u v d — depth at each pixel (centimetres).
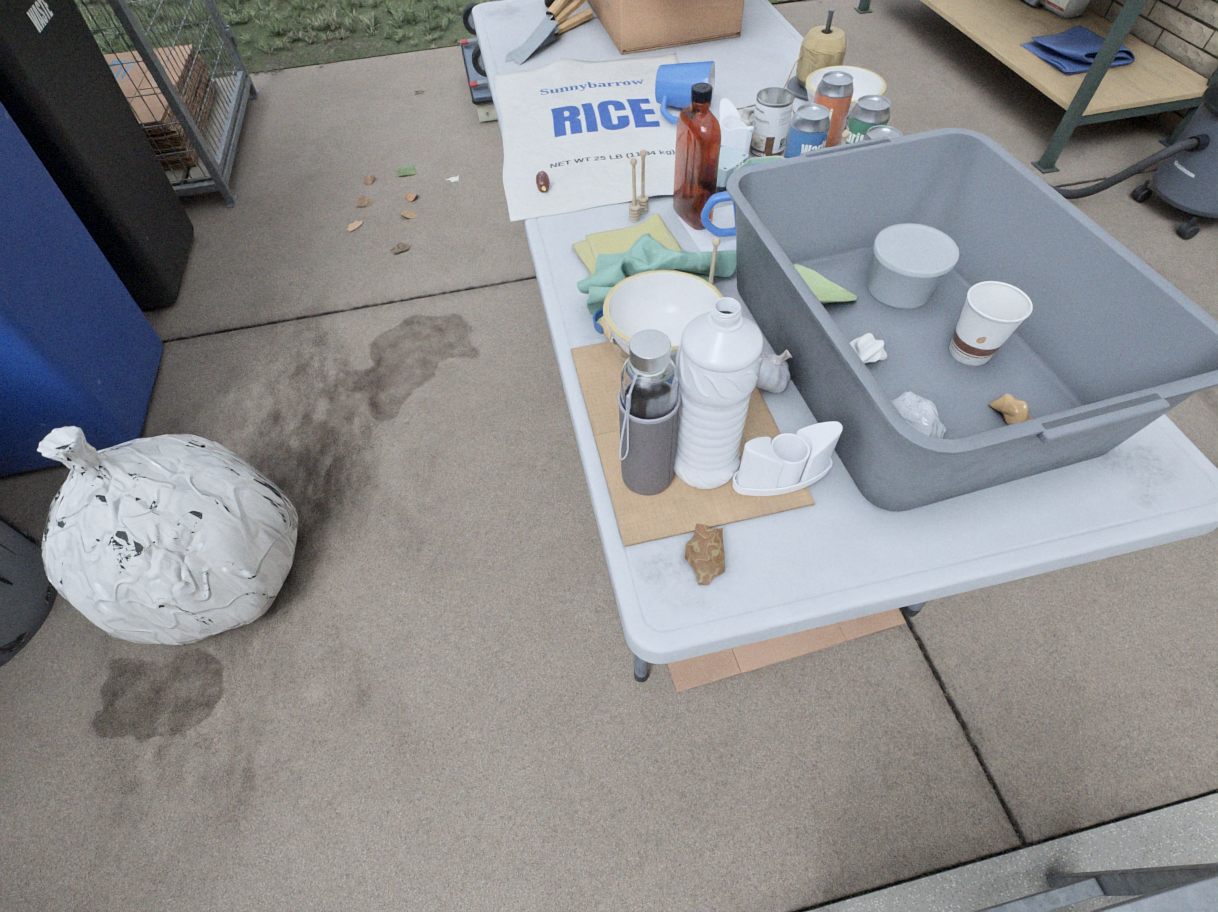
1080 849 116.8
